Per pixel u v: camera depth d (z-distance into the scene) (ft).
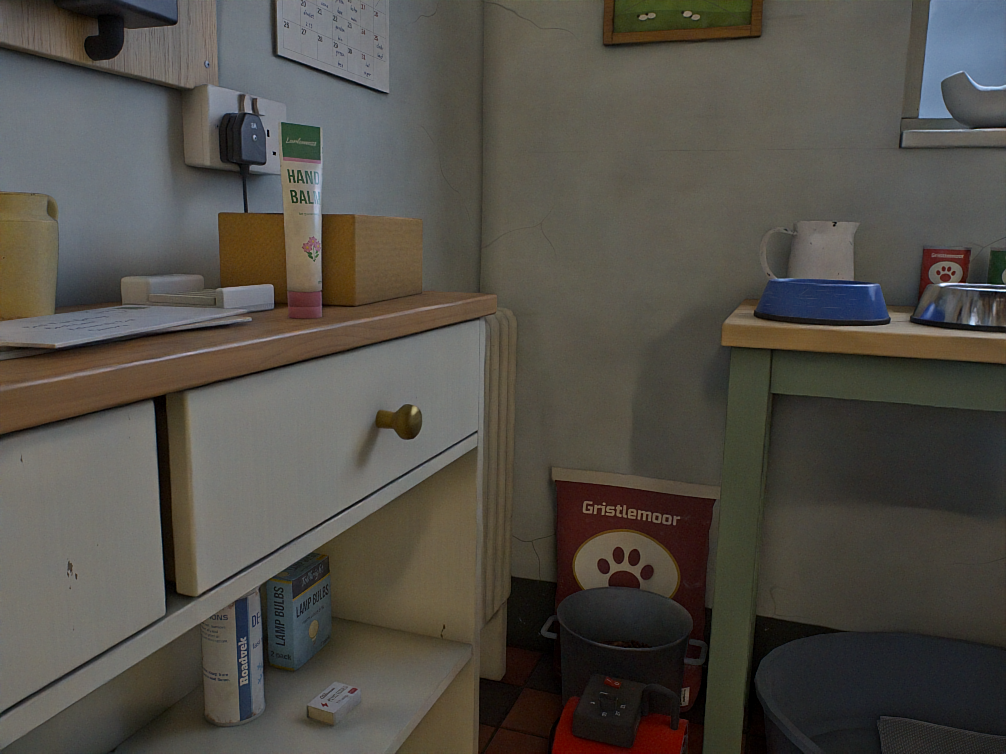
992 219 4.658
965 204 4.695
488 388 4.852
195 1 2.826
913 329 3.560
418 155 4.714
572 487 5.404
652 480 5.221
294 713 2.987
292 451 2.081
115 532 1.541
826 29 4.794
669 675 4.494
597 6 5.200
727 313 5.236
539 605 6.021
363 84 4.013
